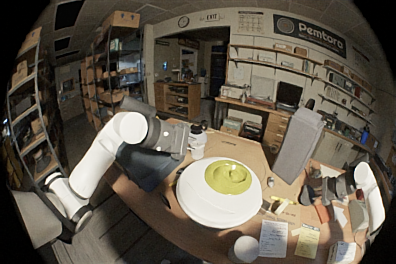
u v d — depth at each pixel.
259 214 0.374
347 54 0.779
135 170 0.539
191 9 1.820
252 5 1.353
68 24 0.656
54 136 1.151
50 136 1.065
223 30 3.183
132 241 0.797
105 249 0.611
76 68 3.112
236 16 1.681
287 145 0.470
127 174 0.457
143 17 1.910
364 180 0.108
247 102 1.864
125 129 0.225
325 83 1.368
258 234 0.305
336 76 1.075
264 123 2.368
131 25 1.204
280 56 1.682
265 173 0.562
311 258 0.154
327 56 1.132
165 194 0.449
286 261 0.190
